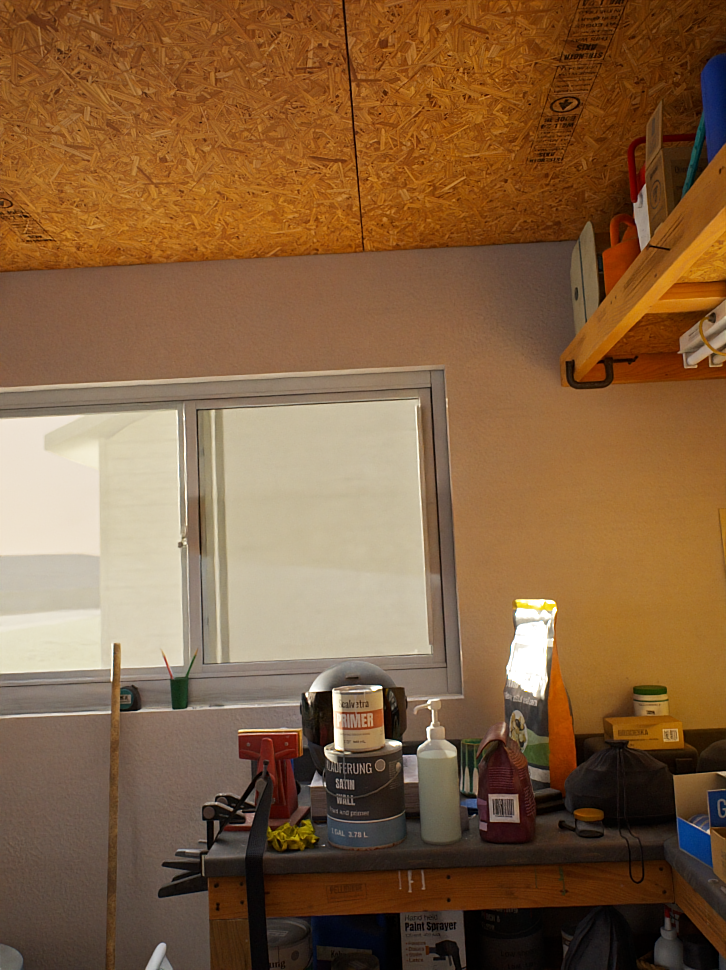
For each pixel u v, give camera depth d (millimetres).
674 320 2136
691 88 1749
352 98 1729
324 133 1859
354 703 1839
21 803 2409
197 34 1504
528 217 2353
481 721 2396
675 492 2448
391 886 1768
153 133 1826
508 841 1765
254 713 2417
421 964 1979
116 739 2387
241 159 1956
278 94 1702
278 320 2535
